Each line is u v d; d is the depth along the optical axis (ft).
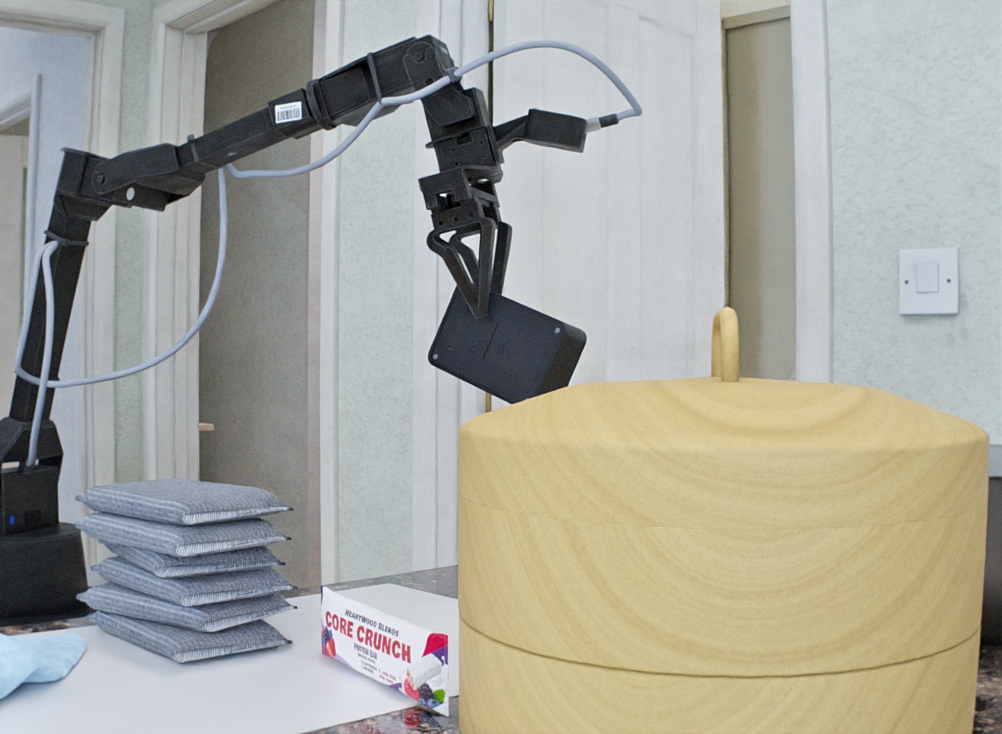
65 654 2.148
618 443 1.419
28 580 3.270
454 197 2.929
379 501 7.519
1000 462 2.846
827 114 5.063
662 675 1.398
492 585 1.574
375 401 7.533
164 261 9.800
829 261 5.075
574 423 1.506
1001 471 2.839
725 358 1.663
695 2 8.738
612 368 8.050
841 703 1.381
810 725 1.374
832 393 1.552
